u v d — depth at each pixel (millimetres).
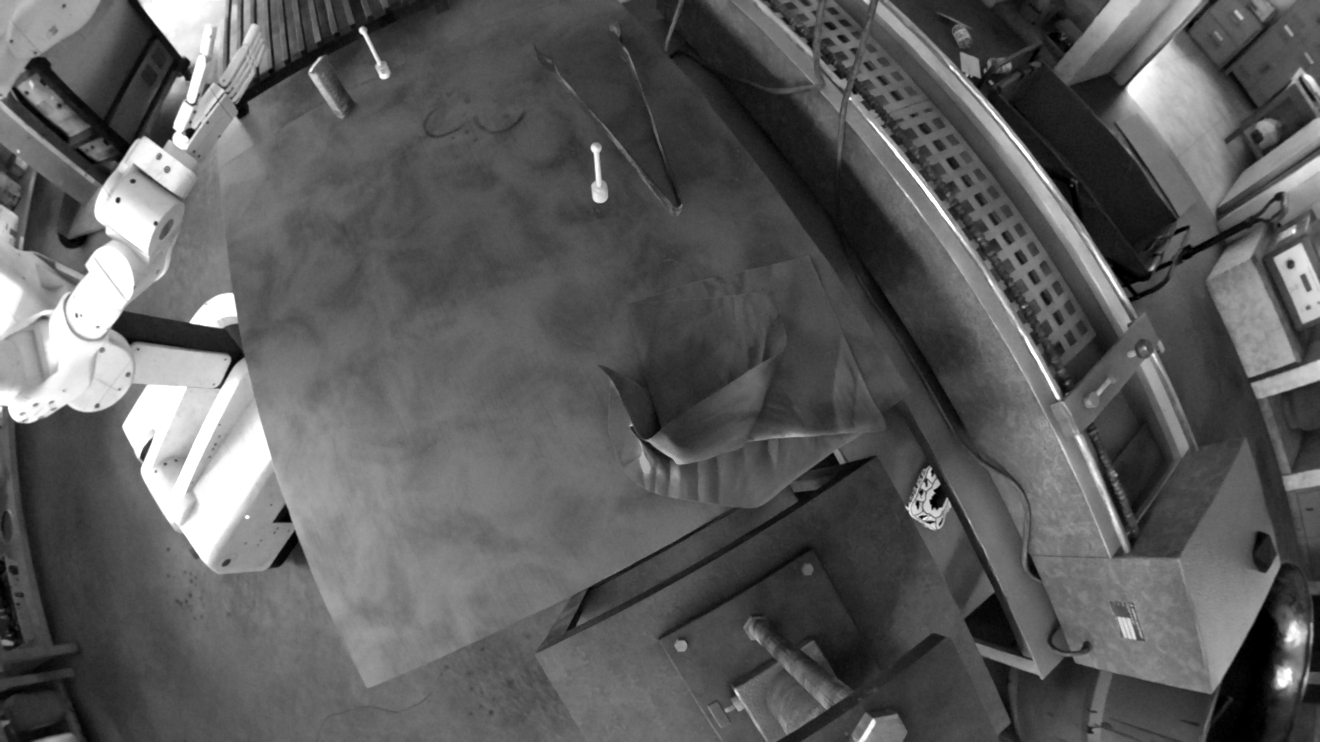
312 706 1107
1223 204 1797
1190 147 1990
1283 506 1398
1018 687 922
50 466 1186
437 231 637
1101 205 1377
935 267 694
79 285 395
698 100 715
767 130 915
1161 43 1637
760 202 670
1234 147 2112
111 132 1272
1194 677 403
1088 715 676
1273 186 1378
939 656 320
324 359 583
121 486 1213
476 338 601
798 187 915
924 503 1092
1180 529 463
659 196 653
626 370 599
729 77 823
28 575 917
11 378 340
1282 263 1229
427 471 556
